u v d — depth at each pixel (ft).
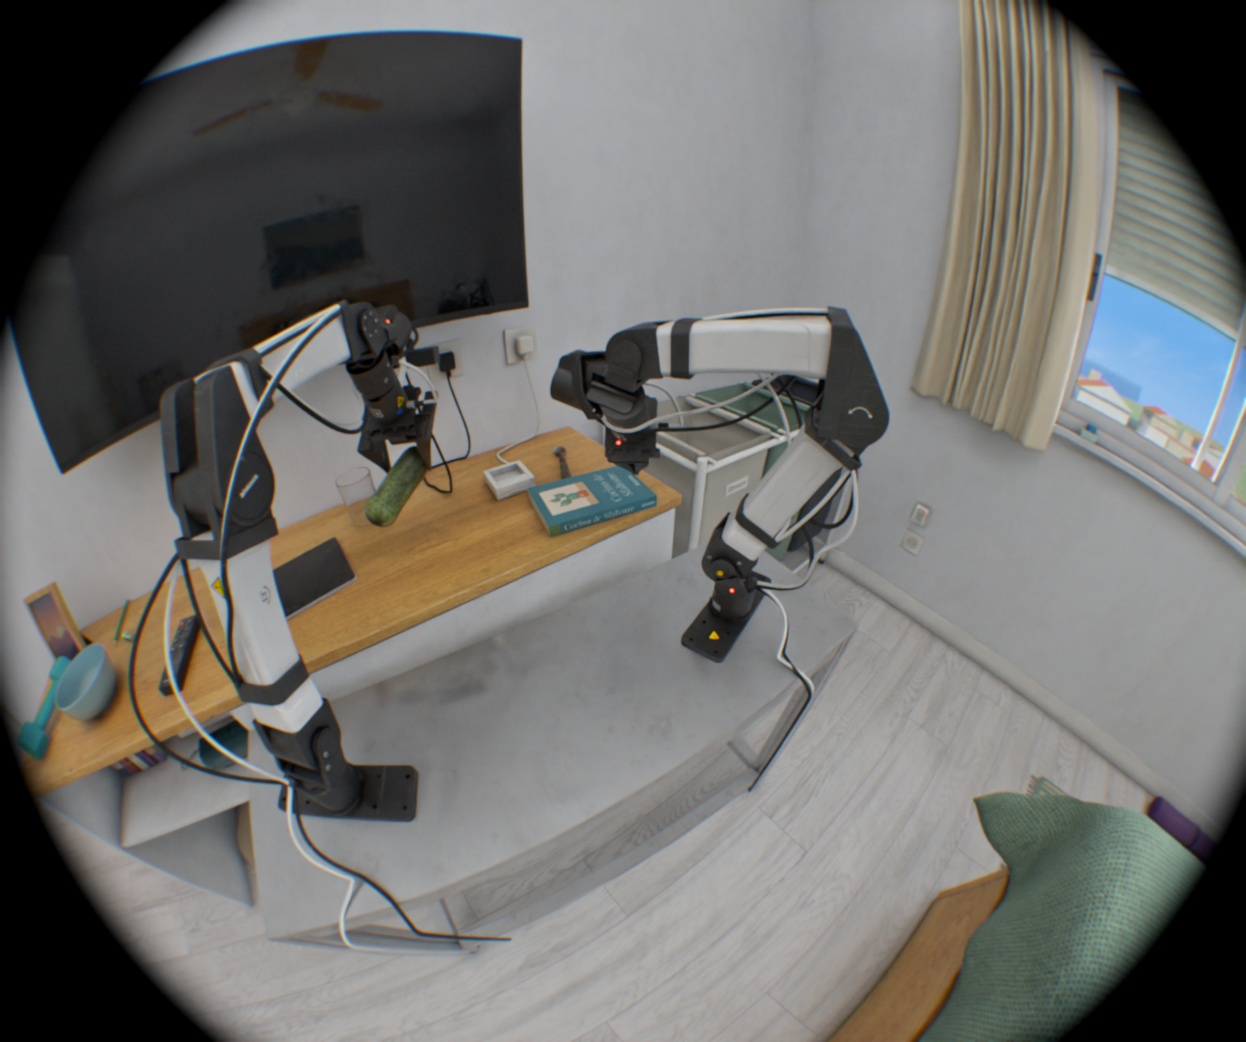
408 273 1.837
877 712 3.911
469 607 2.029
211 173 0.848
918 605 4.863
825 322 1.184
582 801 1.305
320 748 0.985
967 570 4.164
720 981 1.953
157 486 1.586
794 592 2.187
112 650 1.224
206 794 1.448
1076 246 1.719
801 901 2.441
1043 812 1.471
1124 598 2.475
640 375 1.454
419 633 1.891
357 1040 1.141
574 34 1.724
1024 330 2.529
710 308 3.988
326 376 2.174
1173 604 1.940
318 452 2.359
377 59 1.010
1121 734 2.500
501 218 1.979
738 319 1.436
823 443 1.320
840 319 1.127
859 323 4.258
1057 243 1.871
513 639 1.916
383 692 1.608
